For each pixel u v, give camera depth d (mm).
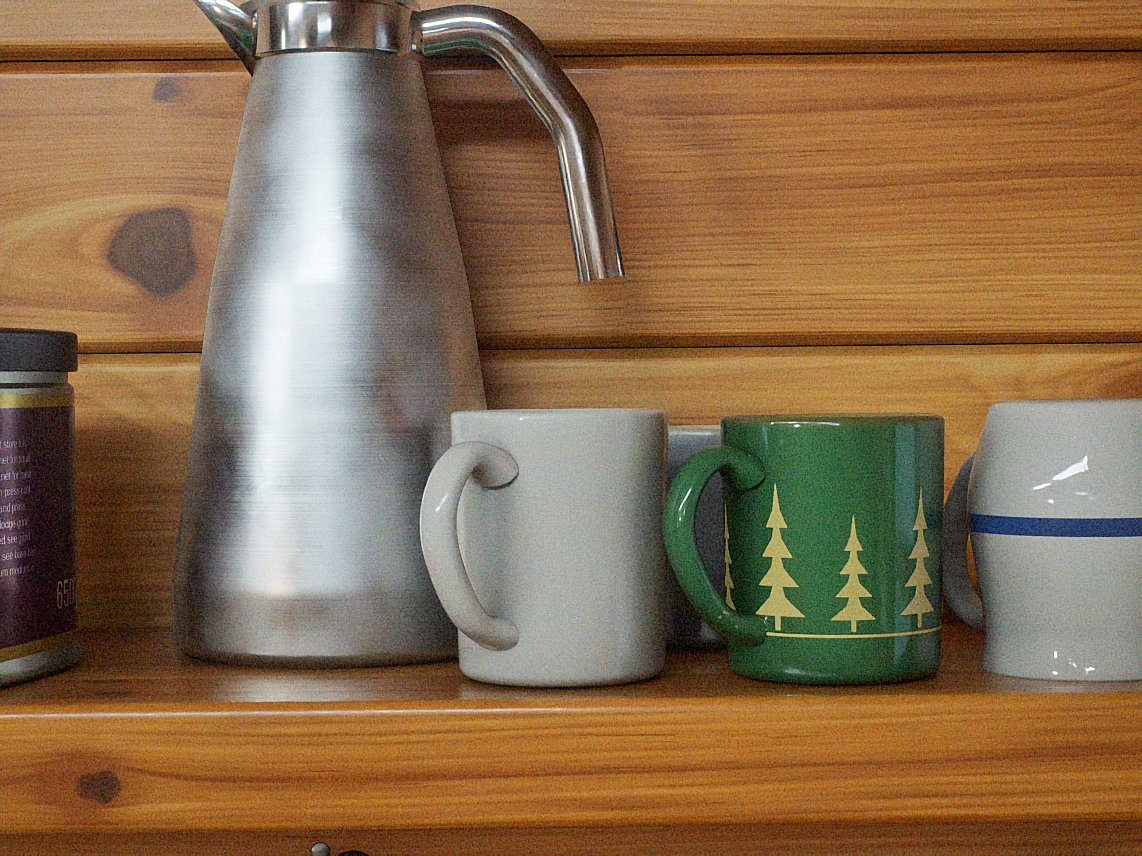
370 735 744
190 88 965
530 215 967
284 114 856
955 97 967
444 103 966
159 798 744
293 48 857
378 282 843
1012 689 758
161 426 967
